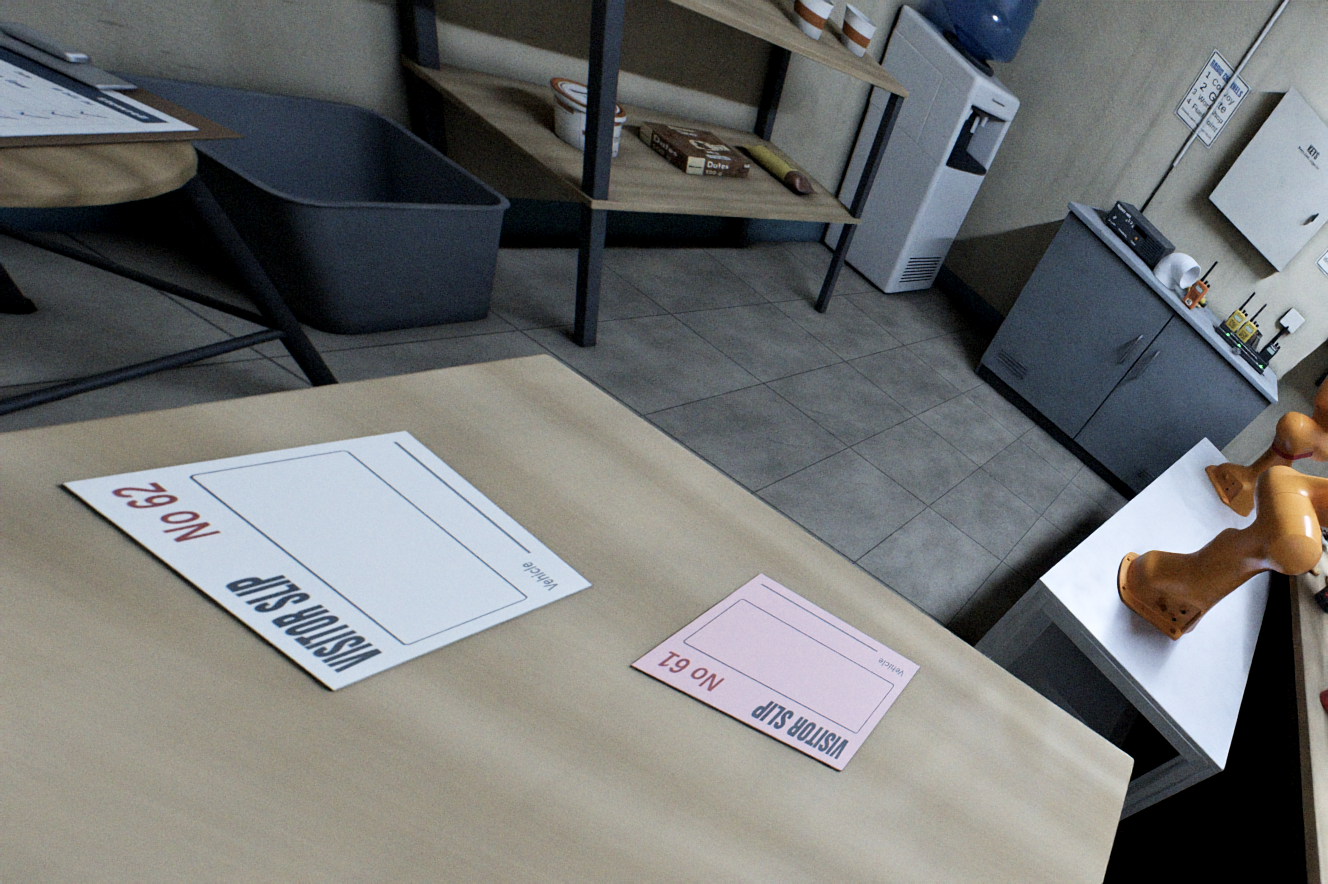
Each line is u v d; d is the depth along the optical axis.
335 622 0.199
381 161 0.894
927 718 0.327
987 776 0.329
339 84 0.832
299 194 0.848
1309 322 2.144
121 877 0.148
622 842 0.213
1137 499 1.156
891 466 1.482
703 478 0.329
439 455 0.251
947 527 1.477
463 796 0.194
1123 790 0.390
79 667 0.162
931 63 1.587
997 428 1.957
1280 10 1.665
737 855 0.232
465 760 0.200
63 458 0.184
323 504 0.216
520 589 0.239
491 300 1.049
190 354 0.622
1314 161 1.783
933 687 0.342
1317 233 1.975
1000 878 0.297
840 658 0.313
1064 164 2.020
